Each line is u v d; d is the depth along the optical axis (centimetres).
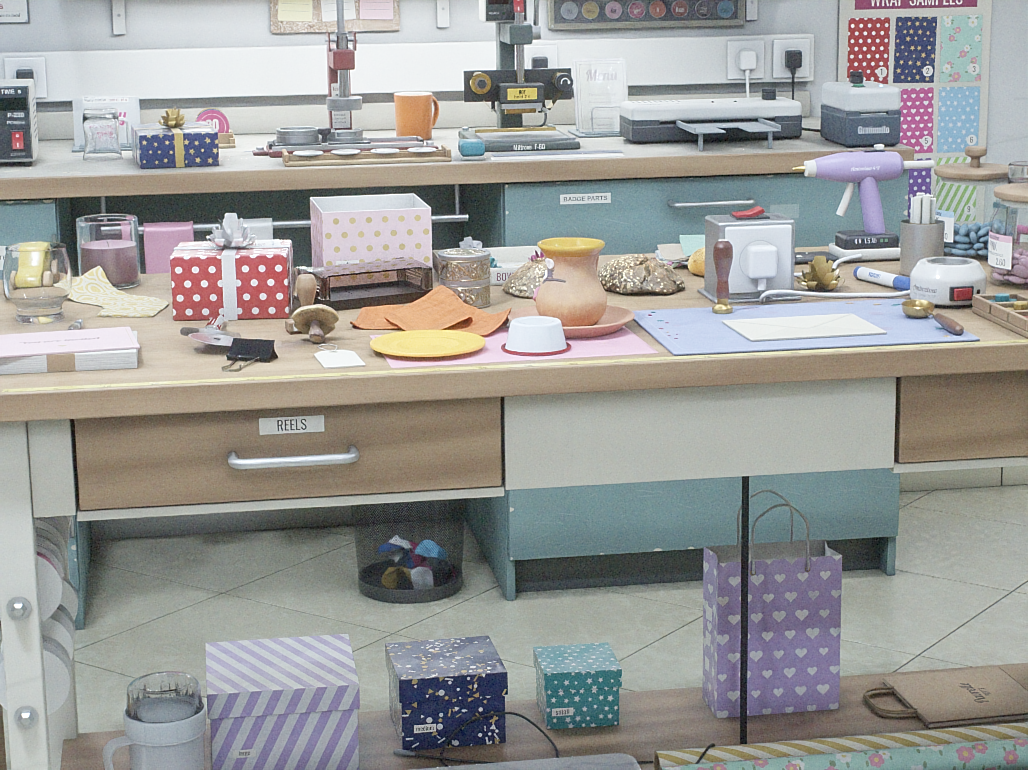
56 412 221.5
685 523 431.1
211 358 235.6
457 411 232.1
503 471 236.1
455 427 232.5
